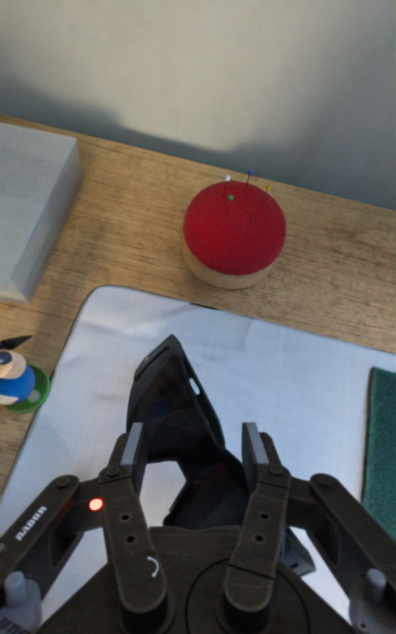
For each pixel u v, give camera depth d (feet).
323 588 0.641
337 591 0.641
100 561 0.628
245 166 1.215
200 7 0.843
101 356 0.782
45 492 0.437
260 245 0.773
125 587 0.294
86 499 0.447
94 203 0.961
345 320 0.880
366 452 0.741
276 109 1.017
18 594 0.326
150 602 0.282
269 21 0.836
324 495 0.430
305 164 1.154
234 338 0.829
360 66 0.875
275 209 0.811
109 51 0.981
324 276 0.929
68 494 0.433
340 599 0.637
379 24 0.795
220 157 1.206
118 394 0.751
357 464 0.736
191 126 1.127
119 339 0.802
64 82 1.094
